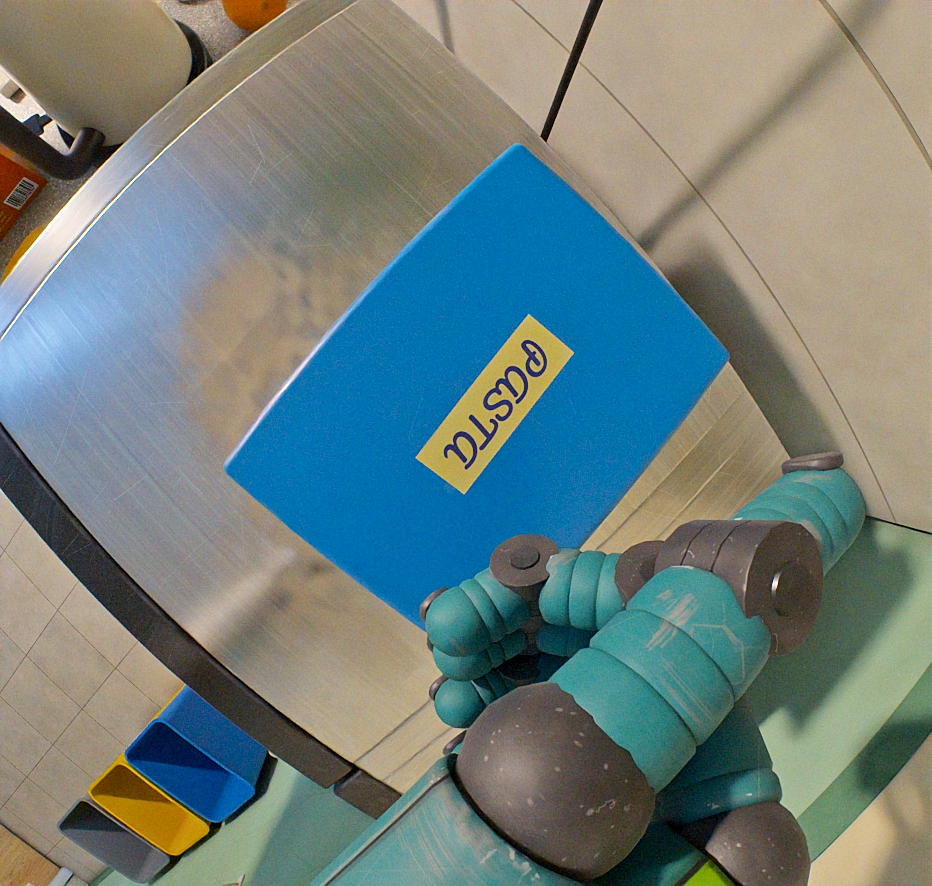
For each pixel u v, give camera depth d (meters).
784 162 0.206
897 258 0.190
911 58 0.117
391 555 0.143
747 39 0.164
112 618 1.196
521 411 0.145
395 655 0.217
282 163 0.183
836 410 0.324
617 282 0.146
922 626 0.267
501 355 0.142
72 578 1.161
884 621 0.297
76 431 0.179
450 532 0.146
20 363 0.170
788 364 0.339
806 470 0.059
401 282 0.135
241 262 0.185
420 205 0.196
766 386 0.388
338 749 0.217
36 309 0.169
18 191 0.301
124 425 0.184
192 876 0.760
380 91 0.186
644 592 0.052
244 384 0.191
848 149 0.169
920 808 0.184
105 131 0.287
